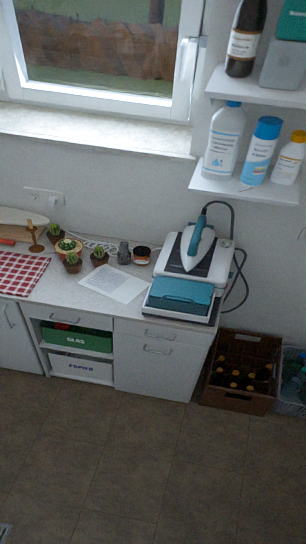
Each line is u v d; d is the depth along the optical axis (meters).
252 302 2.124
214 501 1.976
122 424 2.199
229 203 1.627
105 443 2.130
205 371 2.432
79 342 1.973
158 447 2.128
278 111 1.299
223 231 1.755
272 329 2.291
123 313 1.614
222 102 1.307
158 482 2.019
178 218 1.741
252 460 2.108
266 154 1.264
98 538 1.860
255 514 1.950
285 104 1.074
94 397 2.292
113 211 1.776
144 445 2.132
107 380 2.290
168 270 1.580
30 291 1.661
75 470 2.038
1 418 2.193
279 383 2.178
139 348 1.833
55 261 1.785
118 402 2.279
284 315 2.165
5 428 2.159
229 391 2.070
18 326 1.883
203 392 2.151
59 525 1.886
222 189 1.350
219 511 1.950
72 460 2.068
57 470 2.035
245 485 2.029
